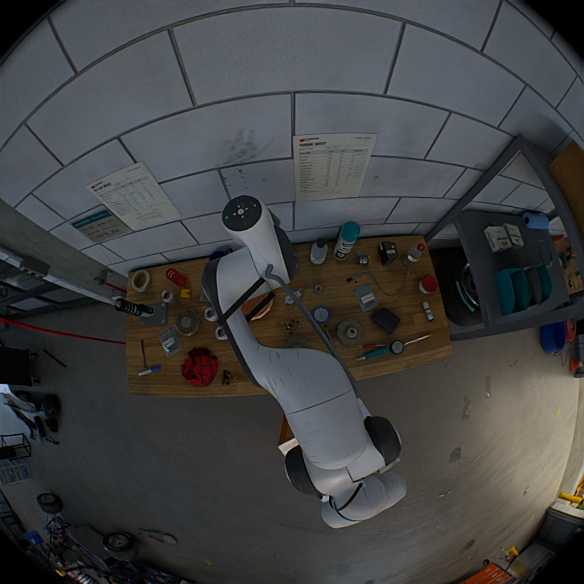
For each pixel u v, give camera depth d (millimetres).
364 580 1005
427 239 1048
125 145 374
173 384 863
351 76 305
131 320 935
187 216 710
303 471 306
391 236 1061
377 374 869
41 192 353
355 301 949
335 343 906
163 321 920
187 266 999
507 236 718
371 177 634
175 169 497
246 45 226
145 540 1149
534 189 582
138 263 961
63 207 457
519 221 803
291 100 369
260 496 1438
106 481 1364
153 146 403
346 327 894
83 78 158
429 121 400
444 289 1069
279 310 943
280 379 304
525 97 205
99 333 1804
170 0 91
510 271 672
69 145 284
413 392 1659
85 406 1596
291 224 872
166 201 608
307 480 298
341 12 162
